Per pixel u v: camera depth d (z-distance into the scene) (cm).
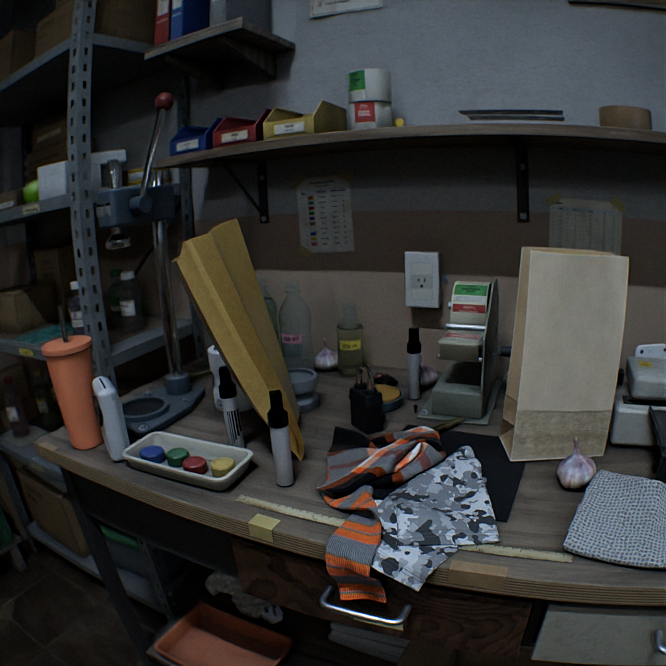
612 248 86.4
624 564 43.0
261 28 86.3
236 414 73.6
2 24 132.5
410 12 87.7
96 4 82.8
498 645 49.5
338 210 106.6
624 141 65.4
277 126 86.6
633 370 68.1
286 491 64.1
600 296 61.0
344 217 106.5
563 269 59.9
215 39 85.5
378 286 108.1
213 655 95.4
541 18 78.1
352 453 70.7
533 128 69.0
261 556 59.6
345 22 93.4
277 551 58.3
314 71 99.5
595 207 85.6
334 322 114.6
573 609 44.3
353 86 84.3
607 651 44.0
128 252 134.9
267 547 59.0
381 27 91.0
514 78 84.5
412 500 57.7
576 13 74.8
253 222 115.8
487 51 84.7
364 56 94.4
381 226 104.1
